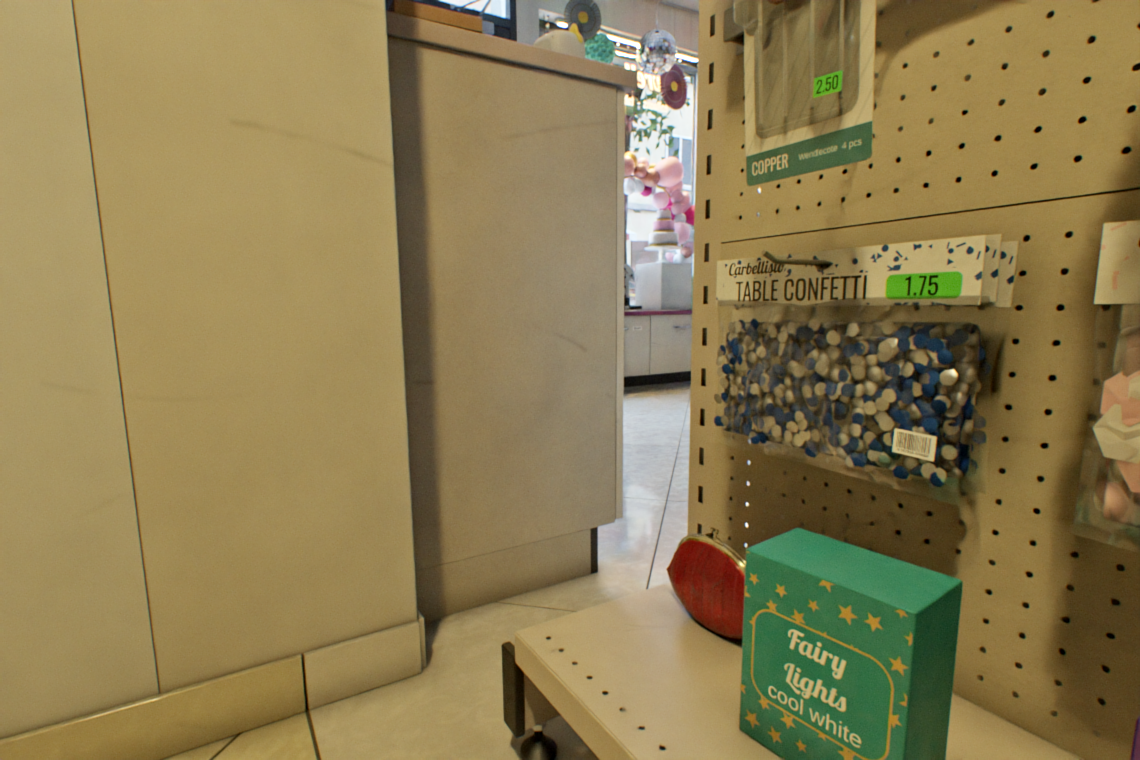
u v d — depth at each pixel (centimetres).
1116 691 40.9
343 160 69.3
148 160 60.0
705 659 55.6
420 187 86.1
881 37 50.8
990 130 44.5
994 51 43.8
